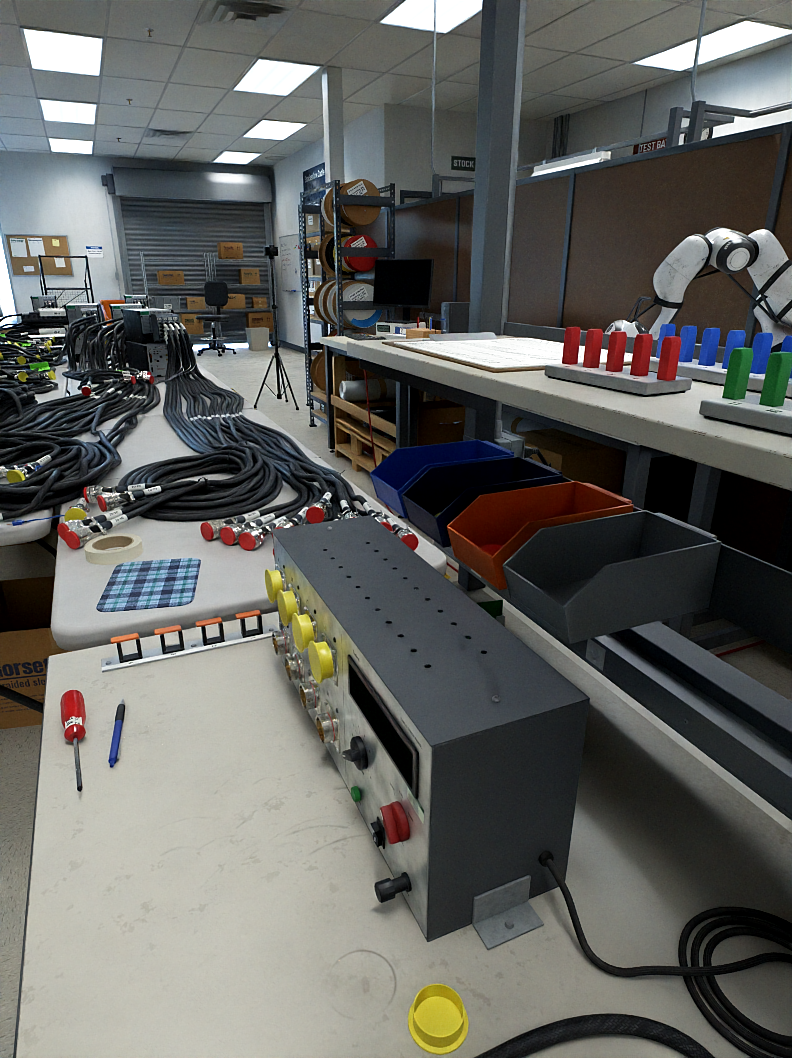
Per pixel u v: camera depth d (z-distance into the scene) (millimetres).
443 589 754
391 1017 527
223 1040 511
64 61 5879
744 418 428
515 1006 535
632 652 811
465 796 540
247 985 550
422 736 523
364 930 597
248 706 905
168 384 3425
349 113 7783
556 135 7998
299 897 628
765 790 638
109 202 11007
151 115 7919
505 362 706
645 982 554
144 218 11244
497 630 668
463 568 1236
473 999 540
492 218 1004
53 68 6082
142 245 11379
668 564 641
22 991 545
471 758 528
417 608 711
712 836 698
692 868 660
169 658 1015
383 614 698
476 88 6716
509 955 575
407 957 573
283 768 792
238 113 7804
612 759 808
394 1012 531
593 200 3280
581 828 708
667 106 6526
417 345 871
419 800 550
